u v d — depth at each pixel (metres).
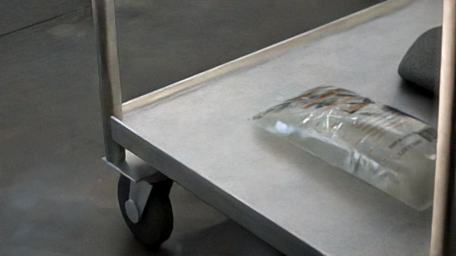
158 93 1.450
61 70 1.962
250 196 1.244
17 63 1.998
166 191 1.450
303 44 1.567
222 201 1.246
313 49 1.553
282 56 1.540
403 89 1.435
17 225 1.552
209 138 1.360
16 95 1.891
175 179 1.315
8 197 1.616
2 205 1.598
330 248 1.147
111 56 1.368
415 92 1.425
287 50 1.553
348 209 1.207
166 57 1.979
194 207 1.563
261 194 1.245
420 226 1.168
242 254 1.459
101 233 1.522
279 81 1.477
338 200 1.224
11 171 1.678
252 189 1.256
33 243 1.511
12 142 1.754
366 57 1.521
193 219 1.537
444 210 0.955
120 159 1.425
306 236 1.169
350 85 1.454
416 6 1.657
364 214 1.196
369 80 1.462
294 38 1.560
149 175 1.396
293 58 1.533
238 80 1.487
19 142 1.753
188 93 1.464
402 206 1.203
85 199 1.599
